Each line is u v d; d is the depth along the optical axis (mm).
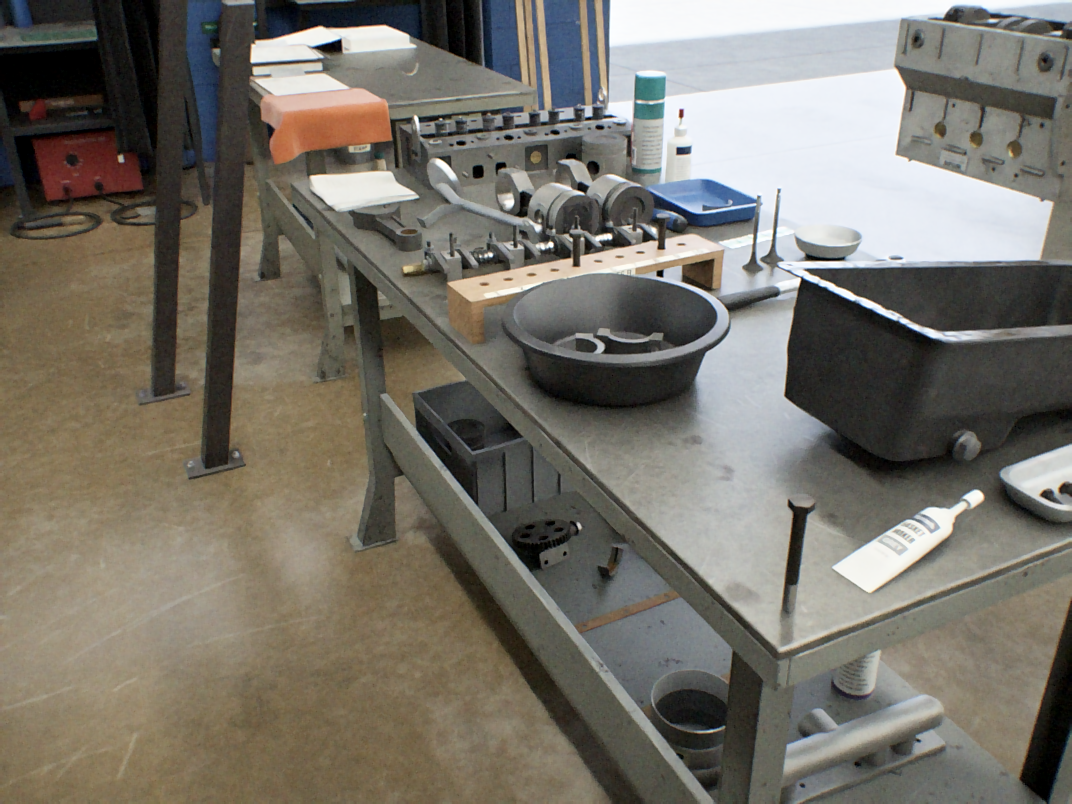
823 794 1437
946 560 939
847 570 922
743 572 926
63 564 2347
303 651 2075
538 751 1833
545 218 1703
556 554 1924
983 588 932
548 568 1917
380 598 2222
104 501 2579
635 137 2089
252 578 2291
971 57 2177
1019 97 2109
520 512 2085
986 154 2251
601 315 1389
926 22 2263
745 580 916
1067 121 2032
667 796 1332
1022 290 1312
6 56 4913
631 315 1383
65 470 2715
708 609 923
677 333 1347
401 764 1810
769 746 1064
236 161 2401
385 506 2367
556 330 1365
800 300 1107
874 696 1614
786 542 967
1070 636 1359
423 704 1939
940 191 4912
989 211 4622
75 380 3195
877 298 1191
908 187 4980
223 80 2318
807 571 927
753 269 1612
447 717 1909
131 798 1753
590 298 1386
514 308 1277
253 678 2008
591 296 1386
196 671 2027
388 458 2316
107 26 4399
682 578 955
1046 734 1448
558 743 1849
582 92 6135
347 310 3105
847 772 1465
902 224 4474
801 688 1631
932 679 1984
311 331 3514
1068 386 1097
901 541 927
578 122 2162
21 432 2903
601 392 1194
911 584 909
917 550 923
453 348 1404
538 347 1177
